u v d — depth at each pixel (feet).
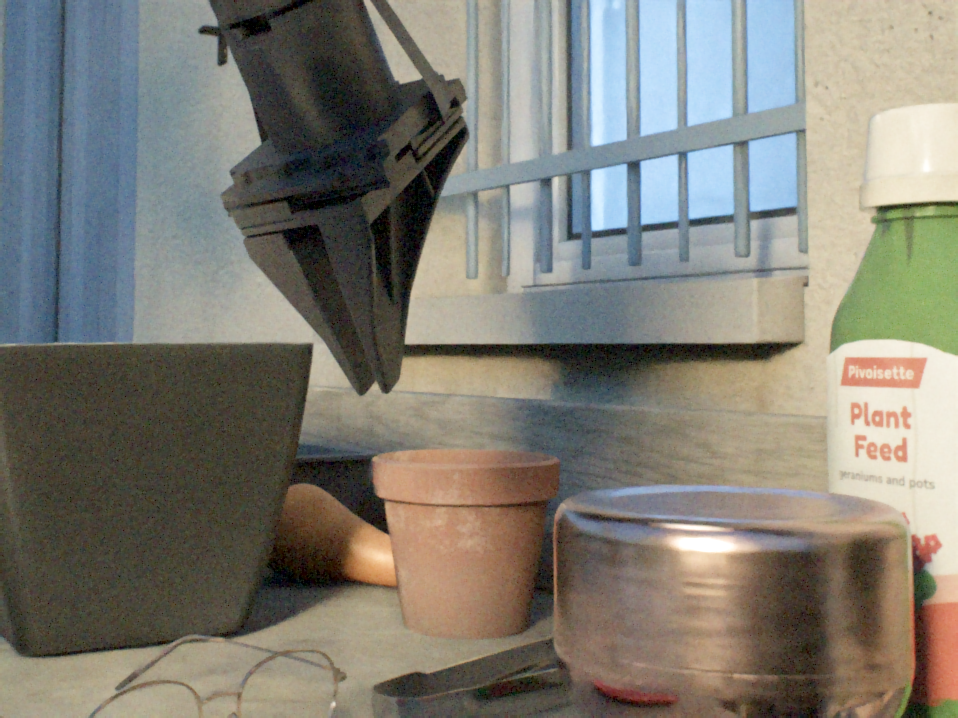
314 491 2.909
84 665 2.161
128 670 2.128
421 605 2.390
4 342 8.357
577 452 2.749
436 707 1.725
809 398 2.559
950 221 1.631
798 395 2.584
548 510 2.829
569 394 3.223
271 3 1.548
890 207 1.681
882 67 2.437
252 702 1.938
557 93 4.475
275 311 4.751
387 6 1.654
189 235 5.538
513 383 3.433
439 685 1.894
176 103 5.737
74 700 1.946
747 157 3.107
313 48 1.572
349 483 3.218
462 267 4.498
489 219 4.571
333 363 4.335
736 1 3.132
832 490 1.747
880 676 1.324
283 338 4.682
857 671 1.307
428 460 2.656
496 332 3.255
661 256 3.884
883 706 1.329
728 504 1.492
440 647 2.300
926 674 1.575
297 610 2.620
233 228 5.123
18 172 8.207
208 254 5.342
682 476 2.469
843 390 1.717
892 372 1.630
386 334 1.683
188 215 5.557
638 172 3.445
